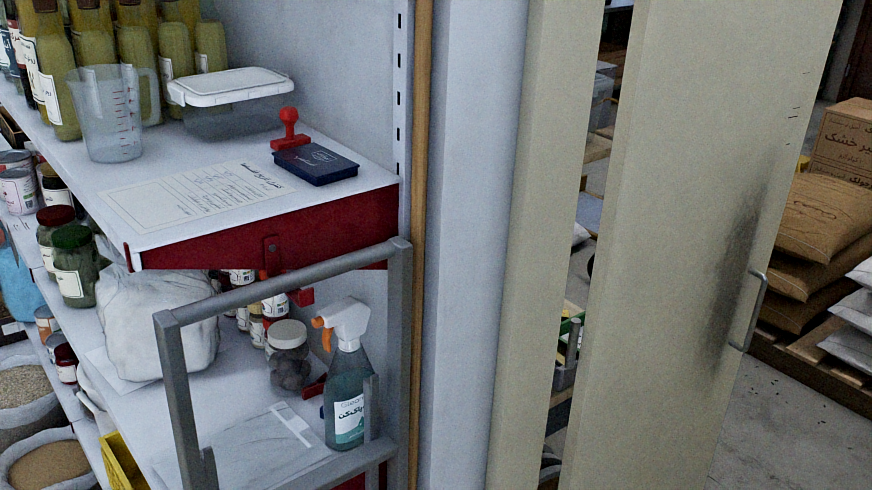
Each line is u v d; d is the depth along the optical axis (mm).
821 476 2461
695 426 1568
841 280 3125
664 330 1346
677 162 1159
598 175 4775
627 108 1067
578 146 1072
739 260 1373
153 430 1221
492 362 1205
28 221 1879
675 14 1019
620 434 1426
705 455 1651
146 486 1696
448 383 1154
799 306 2942
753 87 1174
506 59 955
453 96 923
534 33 945
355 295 1264
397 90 963
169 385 835
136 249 806
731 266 1367
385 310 1192
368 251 958
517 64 971
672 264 1270
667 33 1027
